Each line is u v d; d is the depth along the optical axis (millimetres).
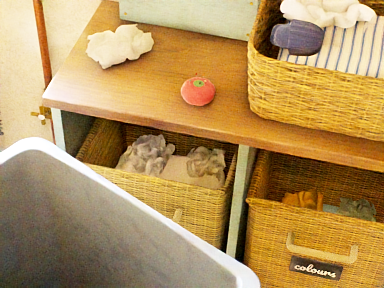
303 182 2001
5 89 2088
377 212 2013
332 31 1482
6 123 2191
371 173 1919
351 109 1410
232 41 1674
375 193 1966
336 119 1440
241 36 1668
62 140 1658
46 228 1471
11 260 1454
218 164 1940
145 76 1578
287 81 1389
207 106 1519
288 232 1710
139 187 1720
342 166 1927
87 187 1299
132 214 1257
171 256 1251
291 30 1396
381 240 1650
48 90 1536
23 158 1321
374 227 1618
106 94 1534
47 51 1896
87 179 1282
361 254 1704
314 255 1668
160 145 1947
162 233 1228
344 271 1768
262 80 1409
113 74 1579
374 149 1448
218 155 1930
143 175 1698
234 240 1768
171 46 1654
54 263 1553
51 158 1312
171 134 1994
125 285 1432
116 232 1330
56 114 1602
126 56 1588
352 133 1461
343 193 1994
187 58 1626
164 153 1924
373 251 1685
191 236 1190
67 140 1676
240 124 1485
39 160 1335
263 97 1443
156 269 1314
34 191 1389
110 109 1503
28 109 2124
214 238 1801
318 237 1696
